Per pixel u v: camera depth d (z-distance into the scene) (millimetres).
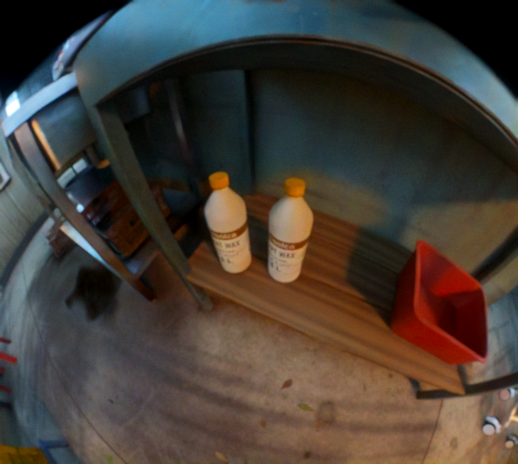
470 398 457
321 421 528
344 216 587
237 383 600
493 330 594
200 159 625
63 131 153
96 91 69
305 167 502
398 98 200
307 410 549
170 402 561
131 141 617
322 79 247
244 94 323
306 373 611
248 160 520
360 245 537
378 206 487
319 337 411
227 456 477
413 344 387
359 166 416
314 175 512
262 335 678
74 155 225
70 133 175
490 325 613
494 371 476
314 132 391
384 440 466
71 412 476
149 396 566
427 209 391
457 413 443
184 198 764
